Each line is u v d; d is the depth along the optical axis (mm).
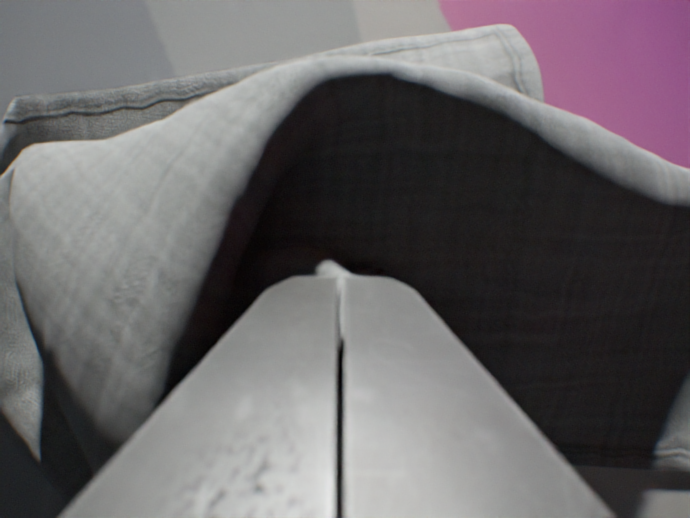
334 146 114
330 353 79
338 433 131
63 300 102
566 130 113
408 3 144
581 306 134
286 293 95
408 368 76
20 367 137
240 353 79
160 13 144
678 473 154
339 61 99
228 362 77
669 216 131
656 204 127
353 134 112
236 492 57
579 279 130
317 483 58
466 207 117
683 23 145
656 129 147
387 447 63
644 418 151
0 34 144
